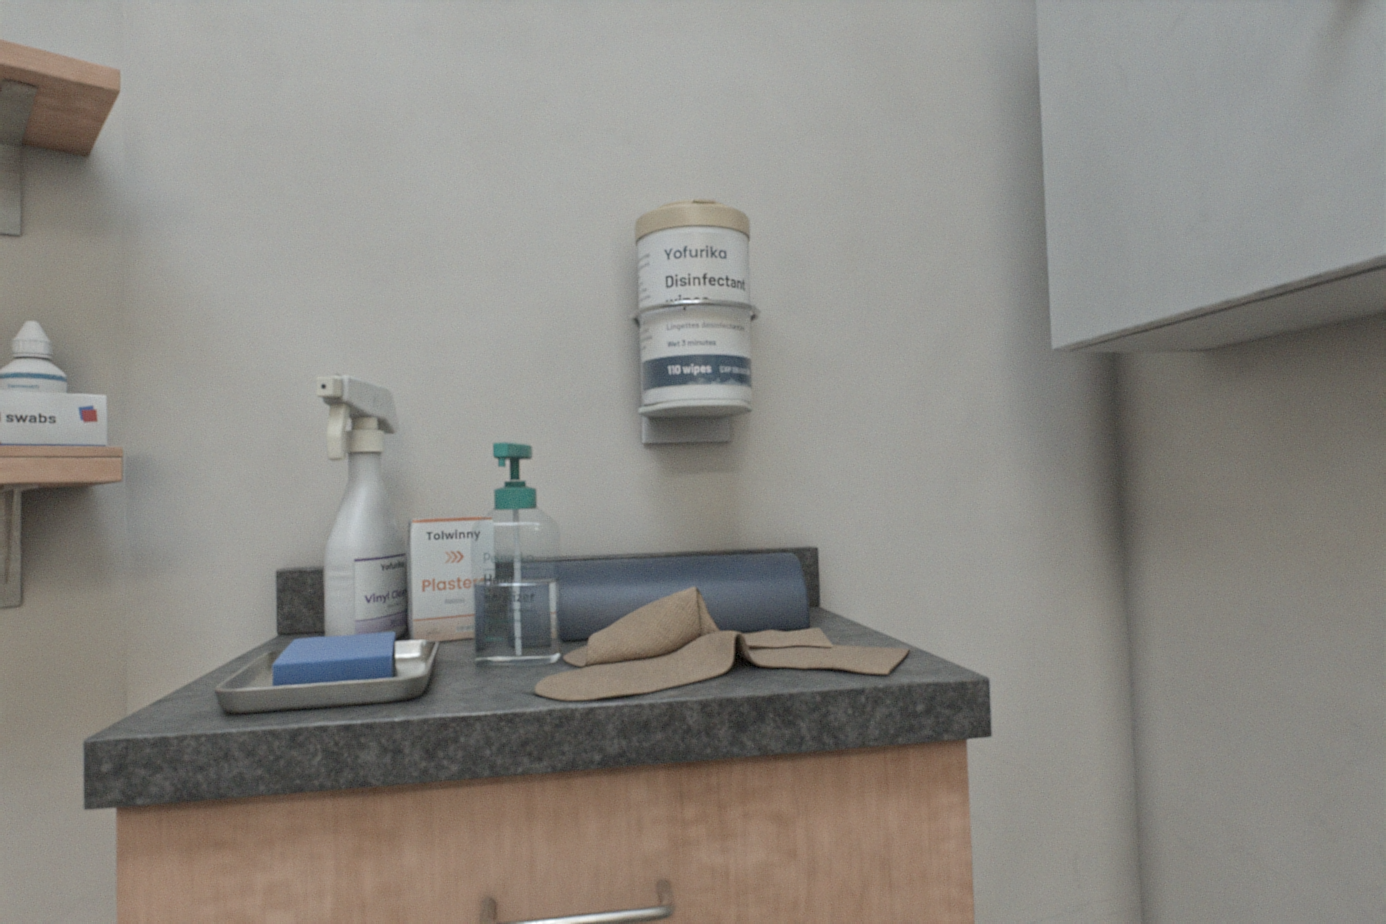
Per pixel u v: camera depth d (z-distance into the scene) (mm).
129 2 812
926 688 533
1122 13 694
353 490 730
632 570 741
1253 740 780
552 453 856
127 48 810
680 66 893
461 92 857
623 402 870
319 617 796
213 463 807
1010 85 951
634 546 865
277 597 791
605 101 879
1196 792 851
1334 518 695
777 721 517
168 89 814
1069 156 767
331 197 833
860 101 923
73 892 754
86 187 785
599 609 714
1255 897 782
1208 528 827
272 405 817
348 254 834
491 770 490
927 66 936
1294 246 541
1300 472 725
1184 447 856
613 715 502
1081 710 934
